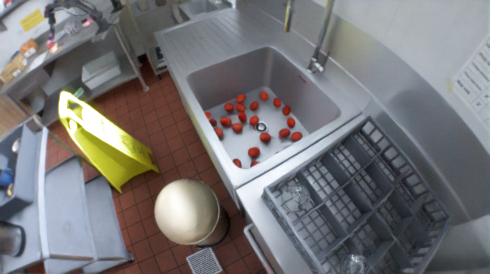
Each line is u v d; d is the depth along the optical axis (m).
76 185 1.010
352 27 0.620
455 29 0.297
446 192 0.472
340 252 0.491
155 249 1.263
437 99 0.437
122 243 1.132
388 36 0.510
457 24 0.284
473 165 0.365
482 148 0.325
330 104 0.819
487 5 0.179
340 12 0.633
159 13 2.068
